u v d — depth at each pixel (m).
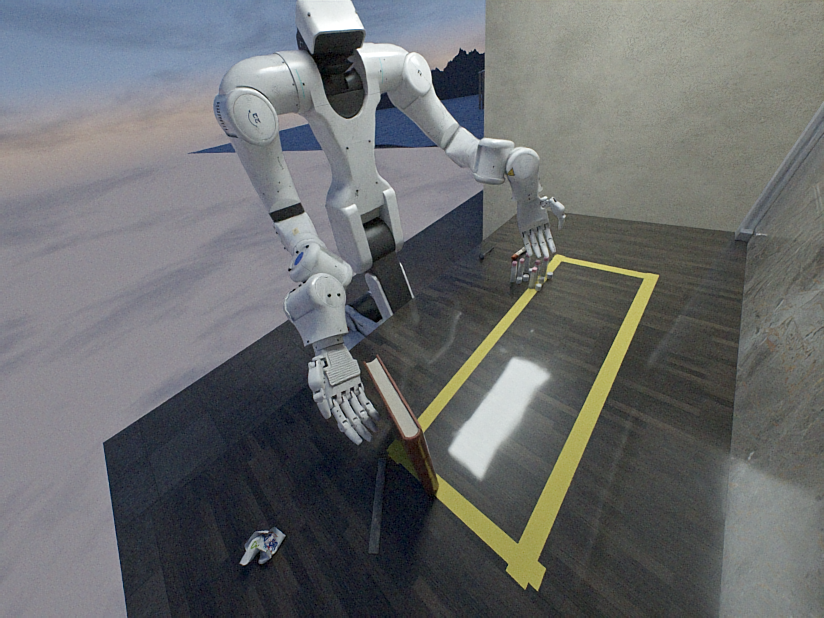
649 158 1.234
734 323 0.611
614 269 0.822
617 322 0.666
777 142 0.999
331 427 0.574
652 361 0.572
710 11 0.934
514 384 0.582
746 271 0.720
